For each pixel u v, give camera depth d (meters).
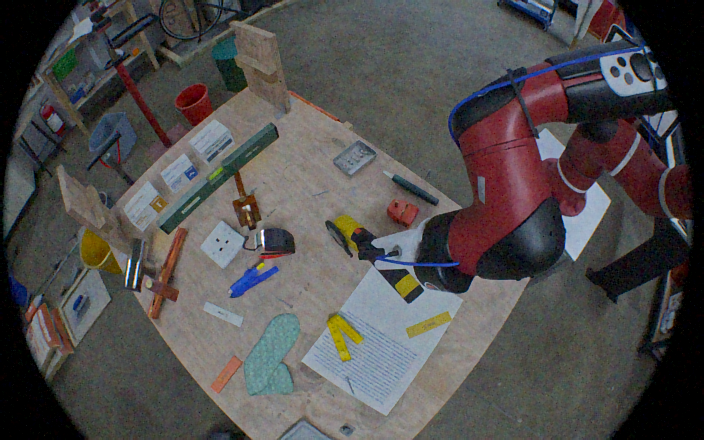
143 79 2.293
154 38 2.366
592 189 0.807
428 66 2.160
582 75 0.208
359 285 0.660
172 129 1.939
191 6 2.292
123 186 1.751
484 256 0.299
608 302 1.335
